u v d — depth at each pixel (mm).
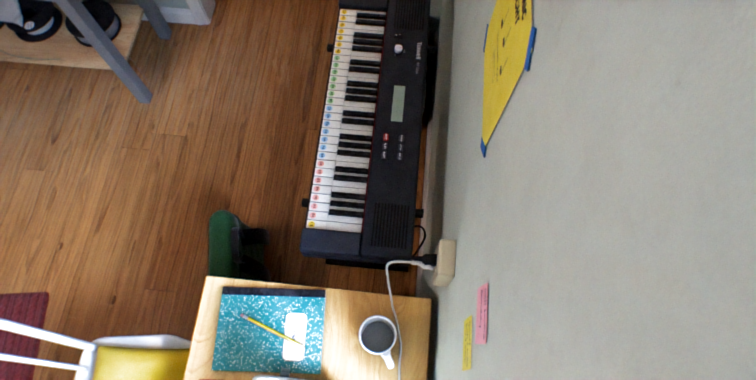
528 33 557
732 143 204
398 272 2009
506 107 652
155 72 2371
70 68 2385
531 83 535
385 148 1318
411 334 1201
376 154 1318
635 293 271
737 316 192
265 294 1229
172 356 1406
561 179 410
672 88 253
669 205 246
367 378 1166
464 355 786
